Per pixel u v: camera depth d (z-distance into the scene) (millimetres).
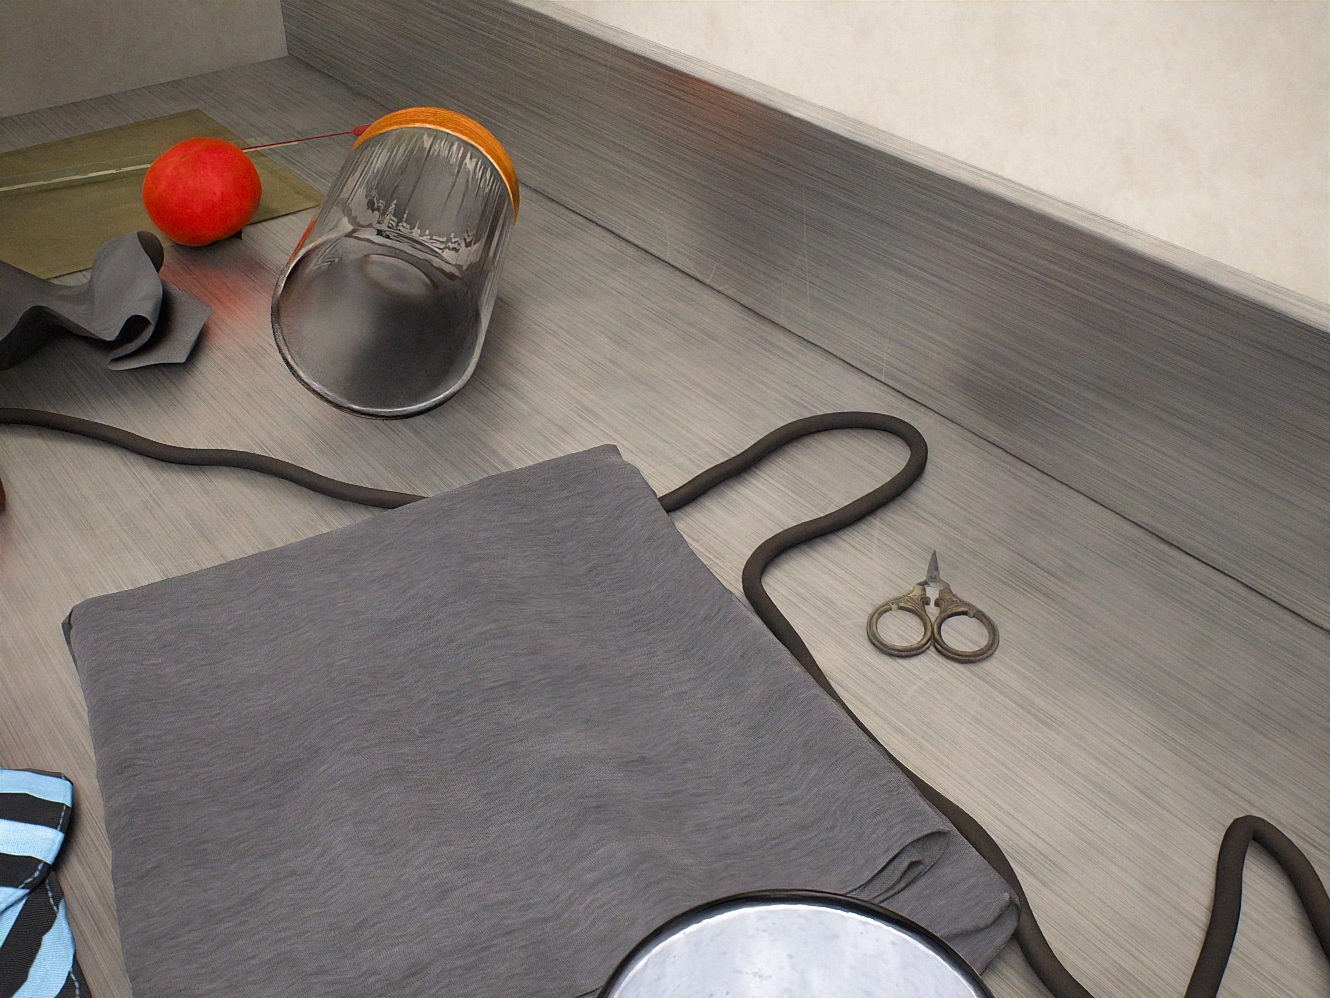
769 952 308
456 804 401
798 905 297
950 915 374
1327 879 390
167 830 401
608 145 728
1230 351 470
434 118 661
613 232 753
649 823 392
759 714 428
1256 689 454
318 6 956
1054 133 519
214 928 373
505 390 621
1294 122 442
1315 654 467
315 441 590
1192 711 446
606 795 396
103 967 375
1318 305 450
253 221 777
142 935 372
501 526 502
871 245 594
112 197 810
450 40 825
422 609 469
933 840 387
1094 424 528
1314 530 466
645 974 292
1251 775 423
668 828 393
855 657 471
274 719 438
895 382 611
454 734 428
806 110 606
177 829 402
